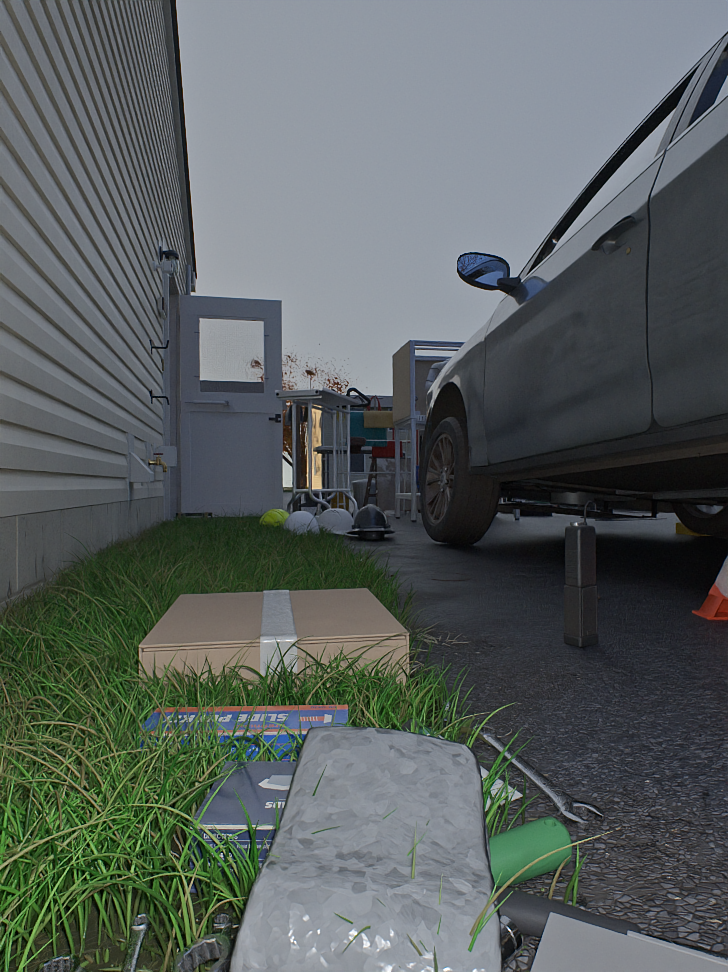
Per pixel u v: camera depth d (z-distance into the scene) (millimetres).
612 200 1848
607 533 3712
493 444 2559
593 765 658
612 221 1778
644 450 1683
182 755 581
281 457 5781
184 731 596
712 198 1385
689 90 1682
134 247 3356
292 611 978
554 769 649
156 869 410
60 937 416
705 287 1386
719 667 1004
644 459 1749
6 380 1504
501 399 2456
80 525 2168
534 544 3066
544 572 2094
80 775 494
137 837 435
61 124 1993
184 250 6686
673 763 661
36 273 1734
